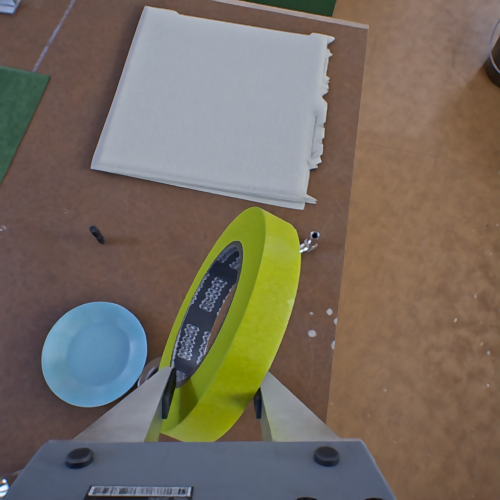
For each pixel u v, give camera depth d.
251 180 0.589
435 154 1.709
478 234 1.593
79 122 0.618
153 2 0.709
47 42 0.666
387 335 1.438
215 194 0.589
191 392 0.181
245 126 0.620
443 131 1.752
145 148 0.597
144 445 0.105
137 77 0.639
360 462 0.100
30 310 0.519
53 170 0.588
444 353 1.428
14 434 0.470
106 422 0.139
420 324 1.458
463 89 1.837
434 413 1.358
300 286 0.550
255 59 0.665
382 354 1.414
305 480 0.093
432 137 1.738
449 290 1.508
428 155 1.705
